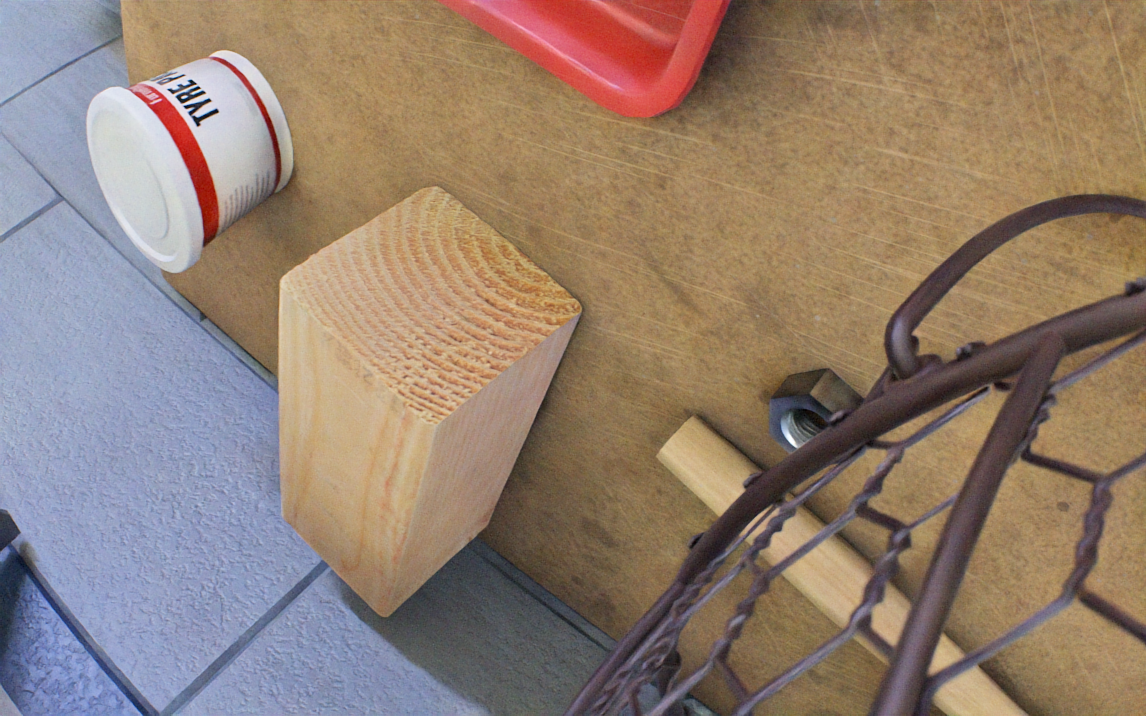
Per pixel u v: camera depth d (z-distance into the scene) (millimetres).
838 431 132
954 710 331
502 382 345
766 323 319
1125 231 221
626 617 505
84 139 730
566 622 544
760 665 454
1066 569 300
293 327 338
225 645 485
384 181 400
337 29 357
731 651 462
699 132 287
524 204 355
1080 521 285
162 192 381
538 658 525
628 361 375
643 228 326
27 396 553
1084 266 235
